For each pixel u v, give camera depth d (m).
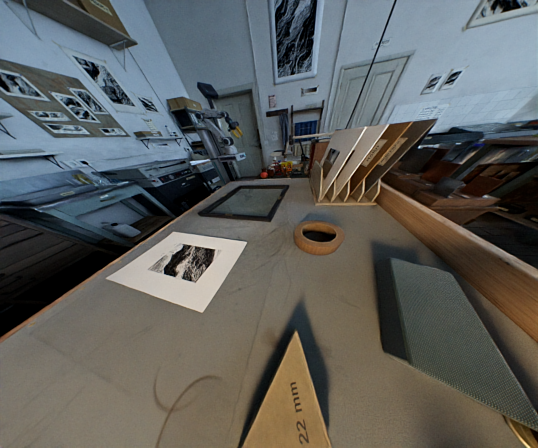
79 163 1.256
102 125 1.408
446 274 0.174
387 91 2.082
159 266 0.287
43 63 1.078
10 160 0.970
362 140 0.354
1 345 0.188
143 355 0.163
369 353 0.146
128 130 1.635
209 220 0.442
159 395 0.135
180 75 2.266
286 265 0.256
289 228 0.358
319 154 0.799
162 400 0.132
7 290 0.731
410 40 1.688
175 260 0.297
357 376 0.133
